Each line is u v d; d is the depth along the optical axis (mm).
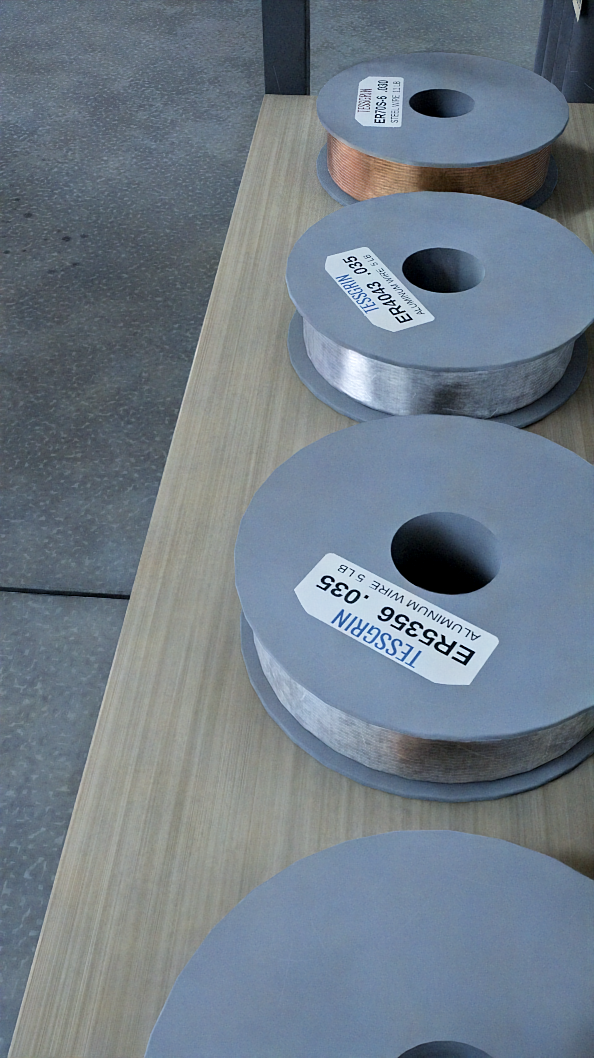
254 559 471
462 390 595
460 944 349
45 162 1316
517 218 679
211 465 596
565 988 338
